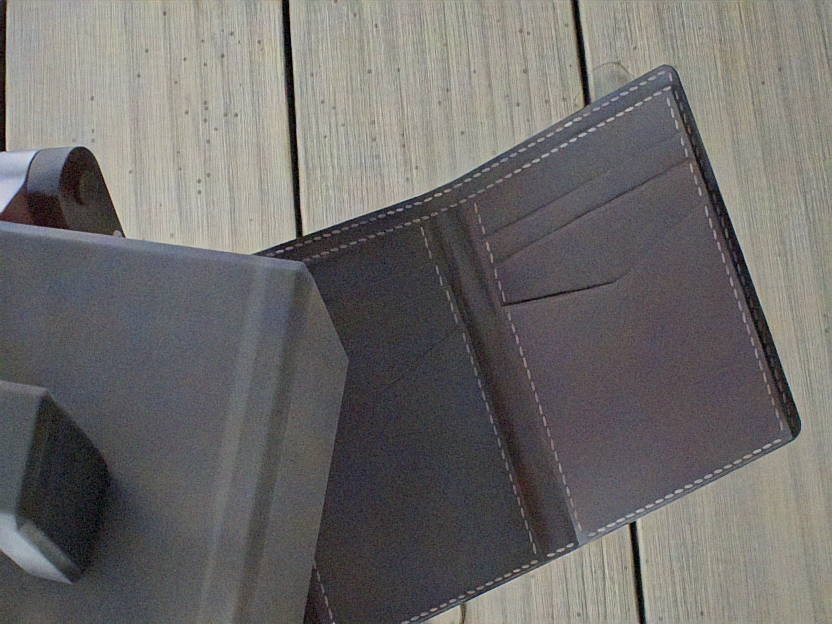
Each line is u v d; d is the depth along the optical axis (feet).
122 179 2.358
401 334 1.293
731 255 1.272
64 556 0.522
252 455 0.548
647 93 1.301
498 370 1.320
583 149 1.309
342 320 1.282
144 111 2.384
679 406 1.267
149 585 0.539
